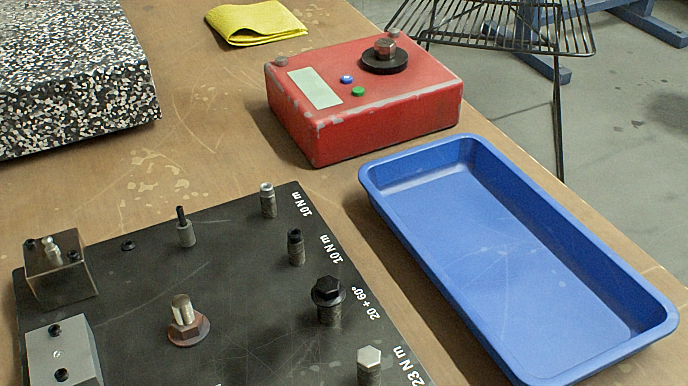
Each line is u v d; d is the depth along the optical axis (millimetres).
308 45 715
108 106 553
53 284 401
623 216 1759
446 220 484
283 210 483
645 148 1996
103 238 482
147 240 462
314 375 371
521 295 425
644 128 2079
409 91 540
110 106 554
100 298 420
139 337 395
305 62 583
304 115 519
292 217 477
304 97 536
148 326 402
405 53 575
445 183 518
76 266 401
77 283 409
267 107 618
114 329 401
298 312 407
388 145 558
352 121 522
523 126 2105
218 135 583
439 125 571
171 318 406
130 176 540
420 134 567
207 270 437
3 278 453
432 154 516
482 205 496
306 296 417
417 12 2437
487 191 509
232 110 615
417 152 508
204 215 481
